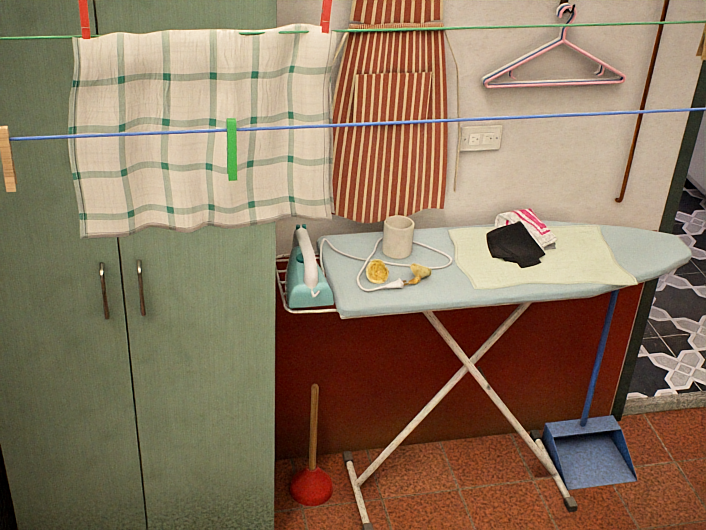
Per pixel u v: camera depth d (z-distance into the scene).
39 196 2.081
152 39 1.286
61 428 2.444
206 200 1.429
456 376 2.905
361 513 2.982
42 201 2.088
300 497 3.019
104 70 1.287
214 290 2.309
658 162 2.841
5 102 1.952
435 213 2.776
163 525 2.711
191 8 1.925
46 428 2.434
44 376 2.345
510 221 2.733
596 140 2.752
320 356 2.979
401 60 2.454
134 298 2.275
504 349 3.123
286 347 2.931
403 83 2.477
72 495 2.577
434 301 2.469
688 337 3.865
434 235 2.737
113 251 2.193
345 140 2.548
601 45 2.587
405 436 2.993
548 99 2.645
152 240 2.198
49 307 2.240
